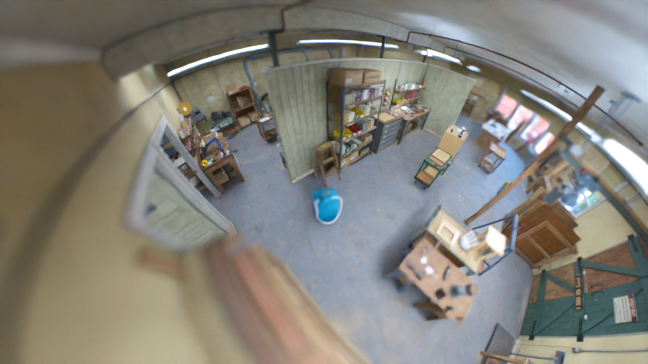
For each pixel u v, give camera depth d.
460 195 3.325
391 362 1.500
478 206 3.107
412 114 3.921
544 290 1.395
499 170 4.023
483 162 3.957
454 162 4.127
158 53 0.728
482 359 1.256
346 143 3.386
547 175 2.796
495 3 0.368
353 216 3.022
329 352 0.732
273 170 3.831
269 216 3.019
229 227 2.526
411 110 4.196
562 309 0.862
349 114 2.661
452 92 3.703
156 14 0.413
